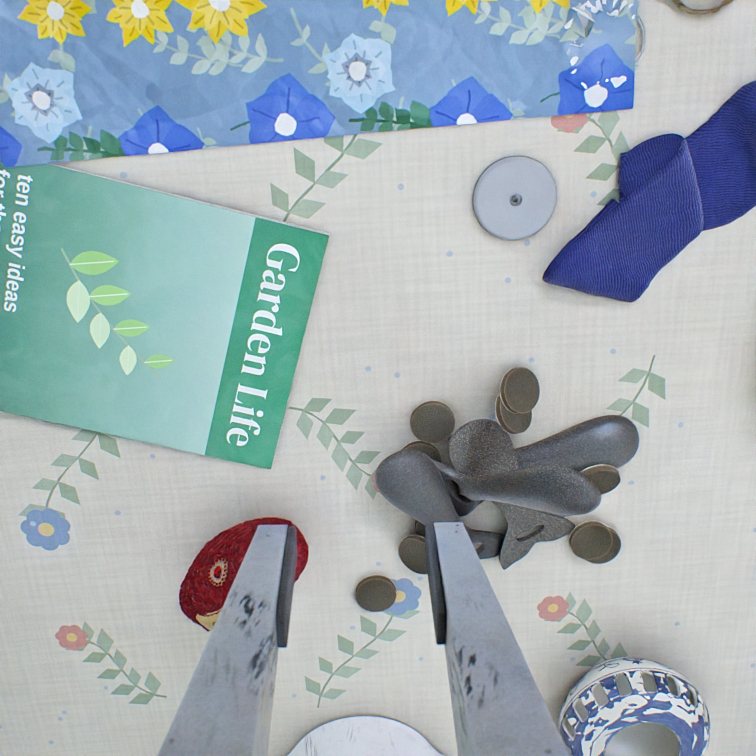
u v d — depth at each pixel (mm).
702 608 747
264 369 638
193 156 580
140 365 634
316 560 713
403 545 699
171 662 750
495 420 668
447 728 787
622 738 782
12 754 786
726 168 592
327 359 641
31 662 745
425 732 790
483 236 610
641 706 695
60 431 660
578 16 549
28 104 562
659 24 559
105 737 781
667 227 601
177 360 633
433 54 559
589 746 708
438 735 792
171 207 589
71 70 556
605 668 726
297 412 660
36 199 584
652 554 721
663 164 588
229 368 637
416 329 636
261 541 192
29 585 714
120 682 757
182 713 140
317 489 687
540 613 742
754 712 795
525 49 561
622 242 603
